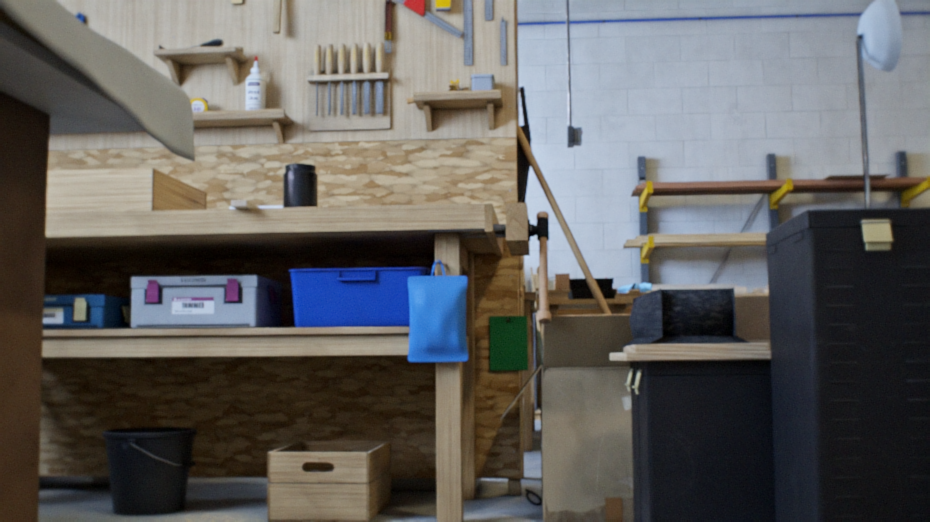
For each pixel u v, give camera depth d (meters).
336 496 2.858
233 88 3.589
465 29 3.535
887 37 3.900
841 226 1.846
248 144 3.567
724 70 8.218
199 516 2.966
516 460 3.378
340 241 3.061
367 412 3.435
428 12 3.538
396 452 3.413
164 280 3.016
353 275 2.883
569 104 5.951
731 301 2.309
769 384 2.241
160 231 2.853
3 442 1.290
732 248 8.070
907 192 7.794
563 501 2.823
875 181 7.515
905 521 1.784
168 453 3.002
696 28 8.271
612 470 2.822
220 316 2.990
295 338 2.877
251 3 3.616
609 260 8.141
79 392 3.525
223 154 3.568
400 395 3.431
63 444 3.511
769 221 8.023
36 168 1.390
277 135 3.524
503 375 3.410
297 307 2.895
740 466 2.229
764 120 8.150
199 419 3.480
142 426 3.494
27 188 1.364
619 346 2.801
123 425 3.500
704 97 8.209
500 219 3.463
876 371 1.815
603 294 4.117
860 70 4.013
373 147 3.525
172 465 3.013
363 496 2.851
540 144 8.282
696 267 8.078
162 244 3.097
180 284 3.010
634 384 2.575
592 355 2.827
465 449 3.301
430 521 2.861
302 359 3.471
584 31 8.346
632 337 2.777
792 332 1.977
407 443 3.413
